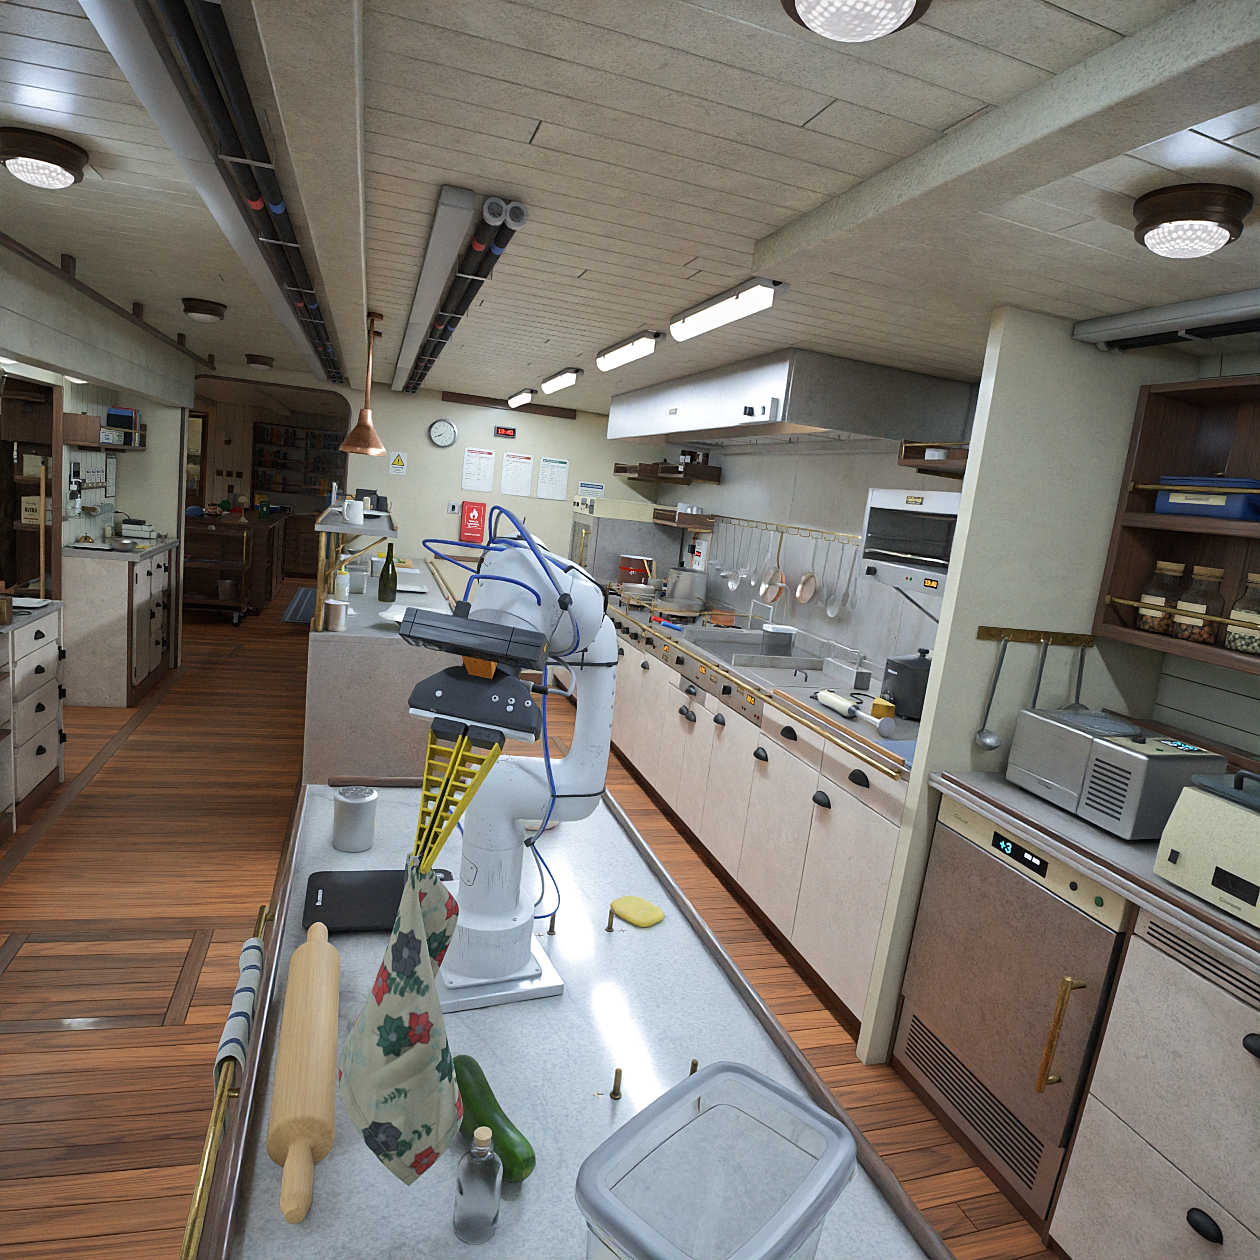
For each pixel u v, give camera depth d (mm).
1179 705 2359
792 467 4438
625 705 4714
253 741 4453
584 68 1116
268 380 5522
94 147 1607
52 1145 1742
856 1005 2434
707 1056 965
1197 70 810
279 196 1707
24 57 1225
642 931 1233
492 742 709
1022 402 2081
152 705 4837
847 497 3909
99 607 4587
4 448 4713
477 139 1400
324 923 1116
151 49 1084
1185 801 1620
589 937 1199
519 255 2111
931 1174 1979
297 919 1149
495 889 1031
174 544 5417
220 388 7967
